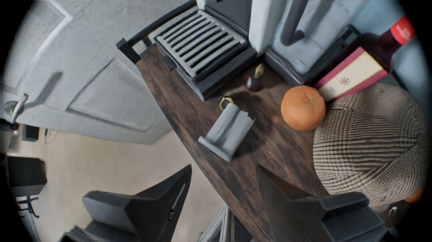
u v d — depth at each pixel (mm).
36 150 1329
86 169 1133
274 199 78
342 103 144
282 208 68
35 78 203
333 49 176
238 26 179
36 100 237
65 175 1151
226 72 182
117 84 451
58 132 1311
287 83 211
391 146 82
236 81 221
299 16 82
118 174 1083
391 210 130
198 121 212
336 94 158
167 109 223
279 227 69
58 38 195
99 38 279
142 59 257
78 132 458
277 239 69
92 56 302
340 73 130
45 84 237
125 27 308
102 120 531
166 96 229
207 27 194
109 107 505
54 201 1089
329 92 167
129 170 1081
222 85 203
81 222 998
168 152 1081
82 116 425
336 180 131
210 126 208
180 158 1060
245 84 192
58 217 1032
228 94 217
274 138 194
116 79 431
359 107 120
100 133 571
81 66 296
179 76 235
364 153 103
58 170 1181
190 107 219
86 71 320
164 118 903
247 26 167
